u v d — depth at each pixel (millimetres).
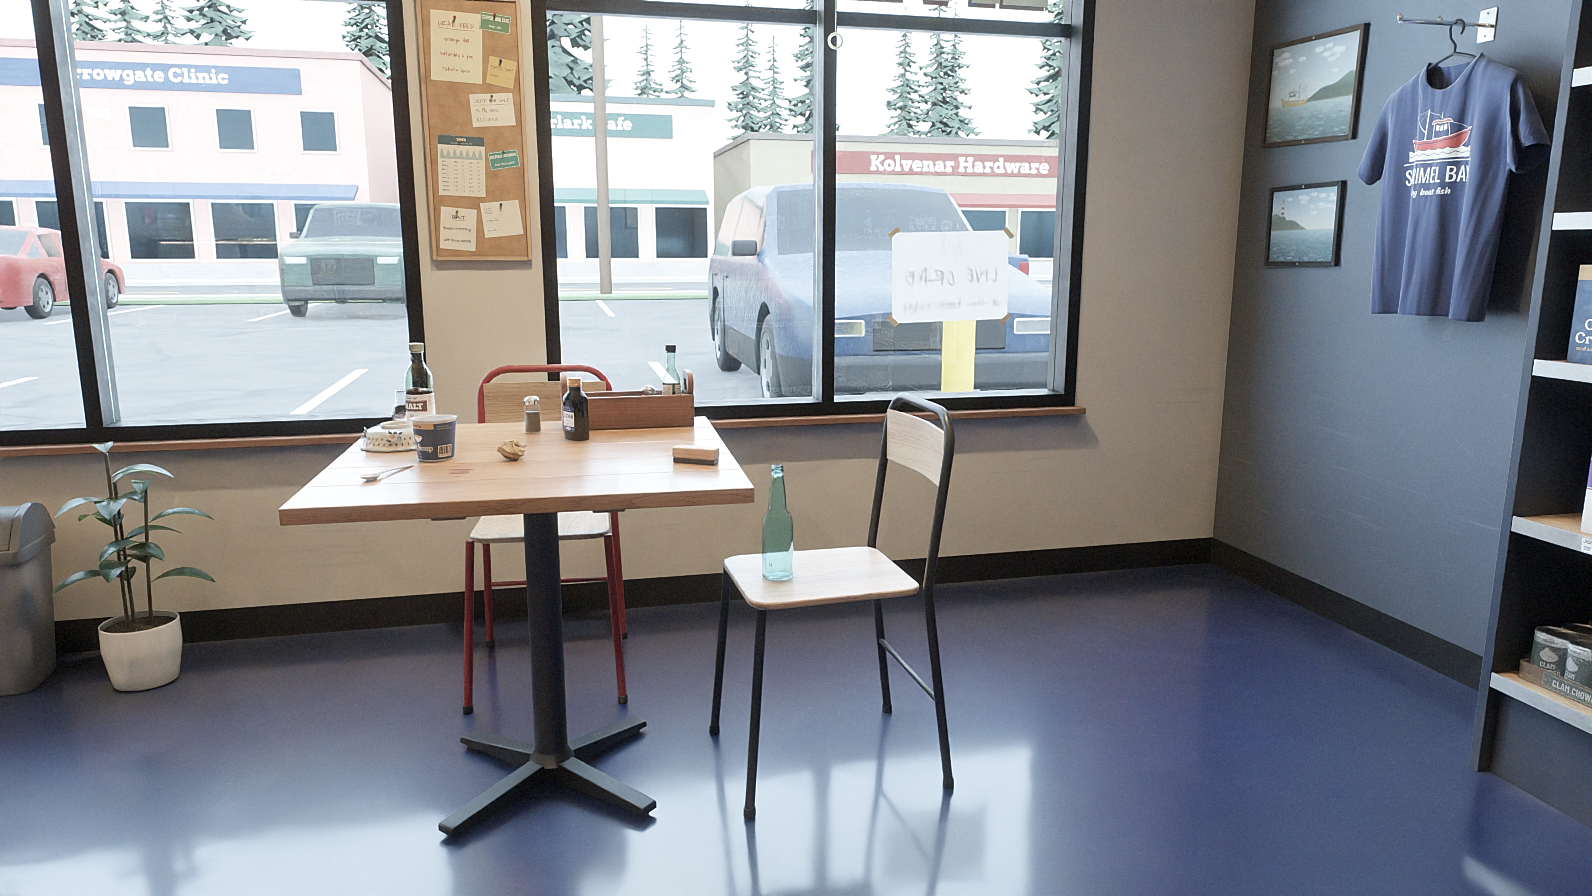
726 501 1865
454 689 2776
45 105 2754
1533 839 2085
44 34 2725
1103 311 3600
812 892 1910
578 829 2114
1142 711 2653
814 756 2417
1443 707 2679
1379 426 3069
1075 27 3431
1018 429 3607
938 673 2224
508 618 3302
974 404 3544
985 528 3648
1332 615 3288
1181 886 1930
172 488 3004
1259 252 3554
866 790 2267
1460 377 2787
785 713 2638
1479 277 2590
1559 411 2212
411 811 2180
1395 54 2953
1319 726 2572
